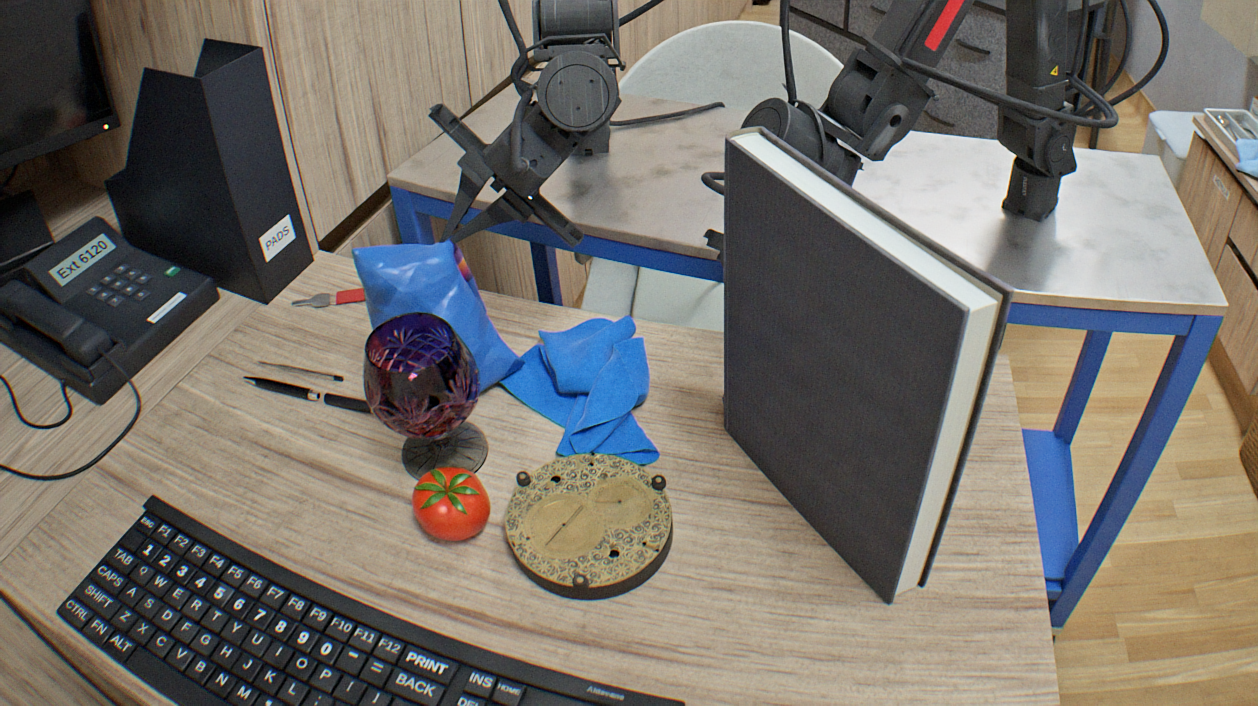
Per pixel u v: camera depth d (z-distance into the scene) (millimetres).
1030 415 1406
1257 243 1364
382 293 526
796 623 390
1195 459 1235
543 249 1214
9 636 249
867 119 638
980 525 466
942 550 446
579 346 619
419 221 863
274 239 650
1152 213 821
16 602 249
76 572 296
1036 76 742
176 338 555
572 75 552
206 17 643
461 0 1055
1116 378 1493
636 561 413
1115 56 3211
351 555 393
